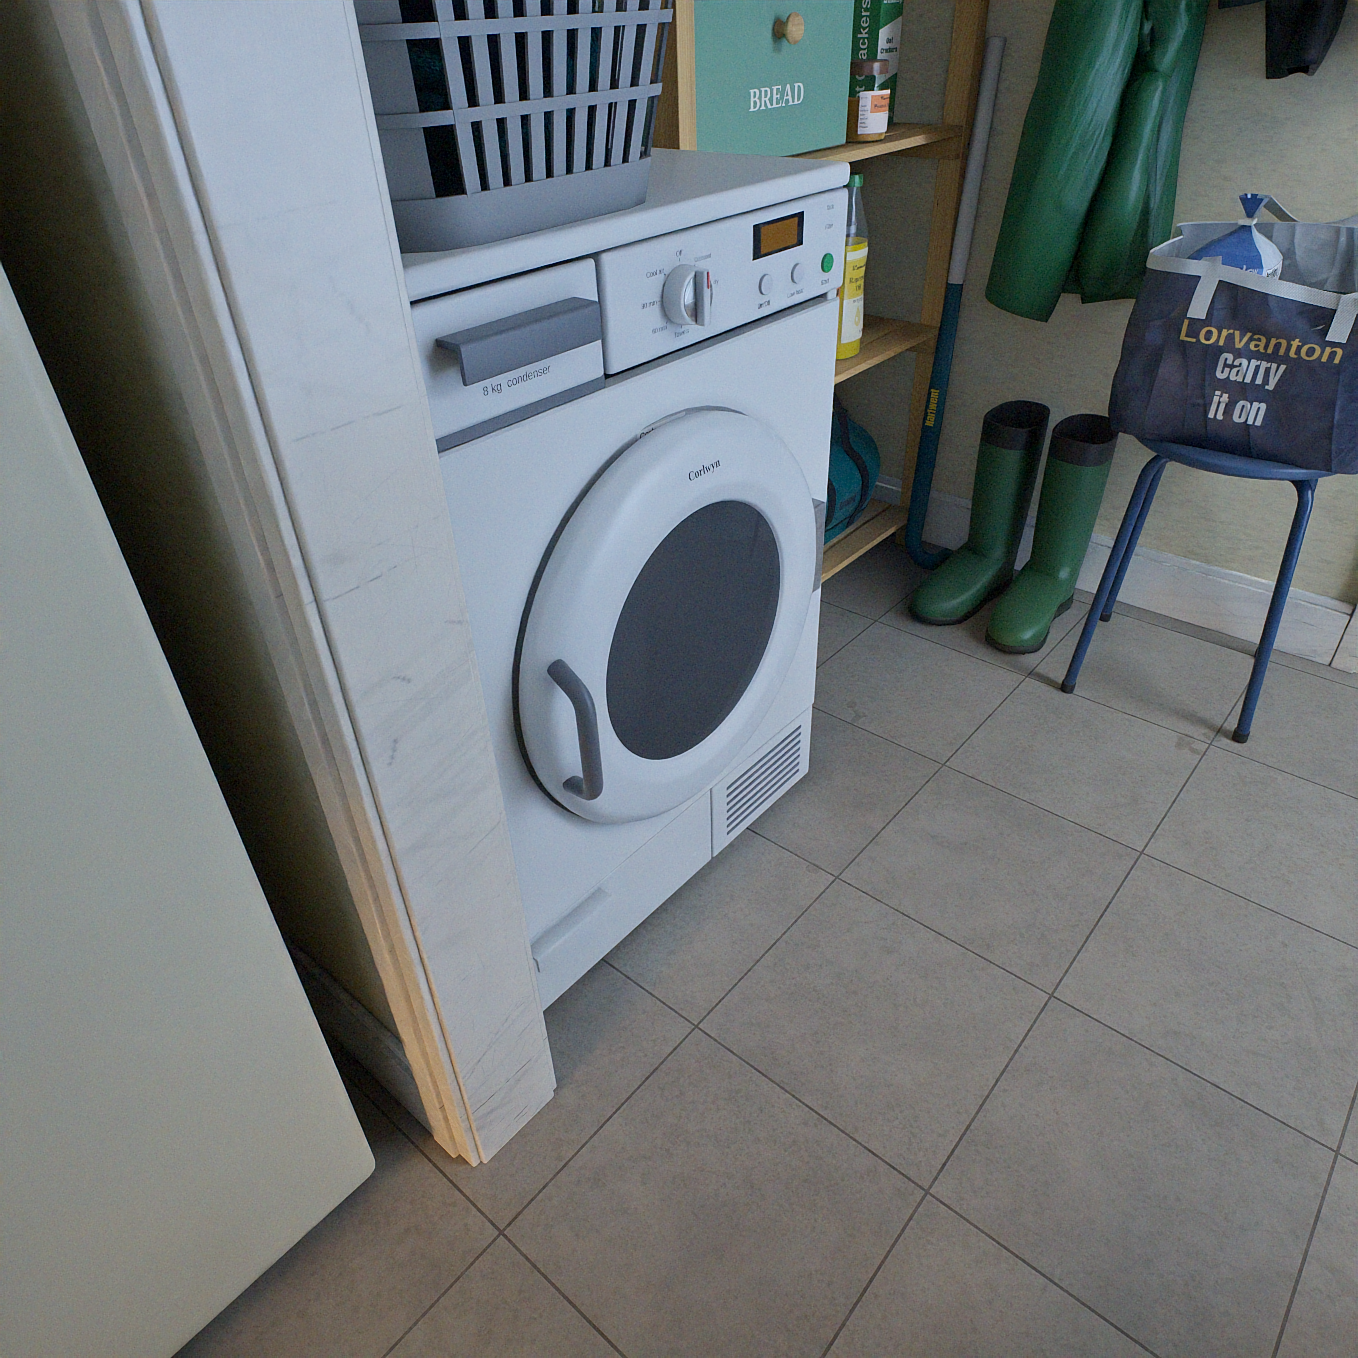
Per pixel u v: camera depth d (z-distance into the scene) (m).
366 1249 0.948
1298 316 1.212
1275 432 1.286
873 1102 1.055
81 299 0.638
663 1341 0.874
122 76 0.451
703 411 0.943
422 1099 0.986
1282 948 1.202
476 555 0.795
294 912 1.048
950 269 1.743
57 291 0.659
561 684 0.853
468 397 0.726
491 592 0.824
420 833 0.753
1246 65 1.392
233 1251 0.840
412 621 0.670
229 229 0.486
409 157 0.646
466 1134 0.974
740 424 0.954
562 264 0.757
